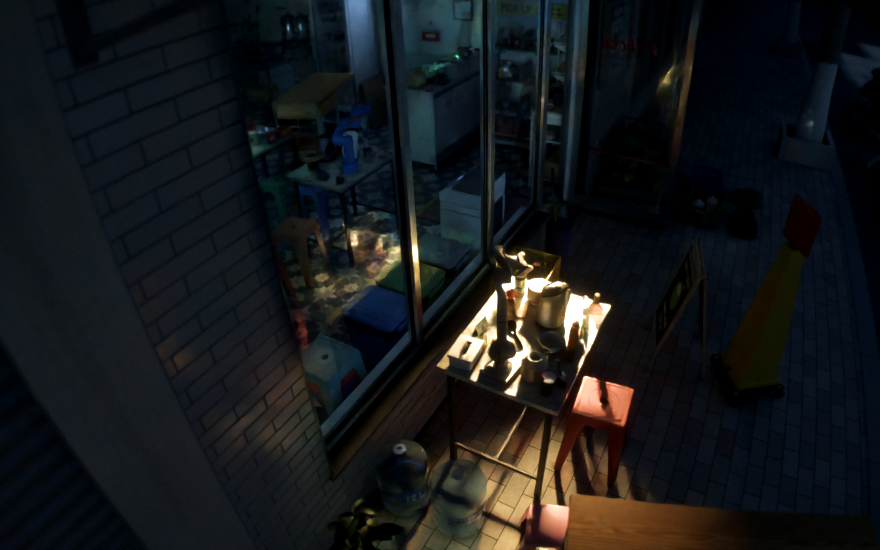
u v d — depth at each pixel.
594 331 2.638
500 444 2.975
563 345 2.568
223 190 1.449
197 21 1.228
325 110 5.319
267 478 1.924
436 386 3.120
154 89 1.181
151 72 1.162
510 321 2.721
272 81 8.412
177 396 1.468
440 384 3.166
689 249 3.264
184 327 1.439
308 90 5.459
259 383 1.773
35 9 0.885
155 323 1.352
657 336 3.355
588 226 4.882
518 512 2.611
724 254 4.418
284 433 1.957
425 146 5.849
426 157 5.917
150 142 1.211
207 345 1.529
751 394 3.047
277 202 4.872
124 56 1.093
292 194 5.666
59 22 0.937
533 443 2.967
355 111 4.219
